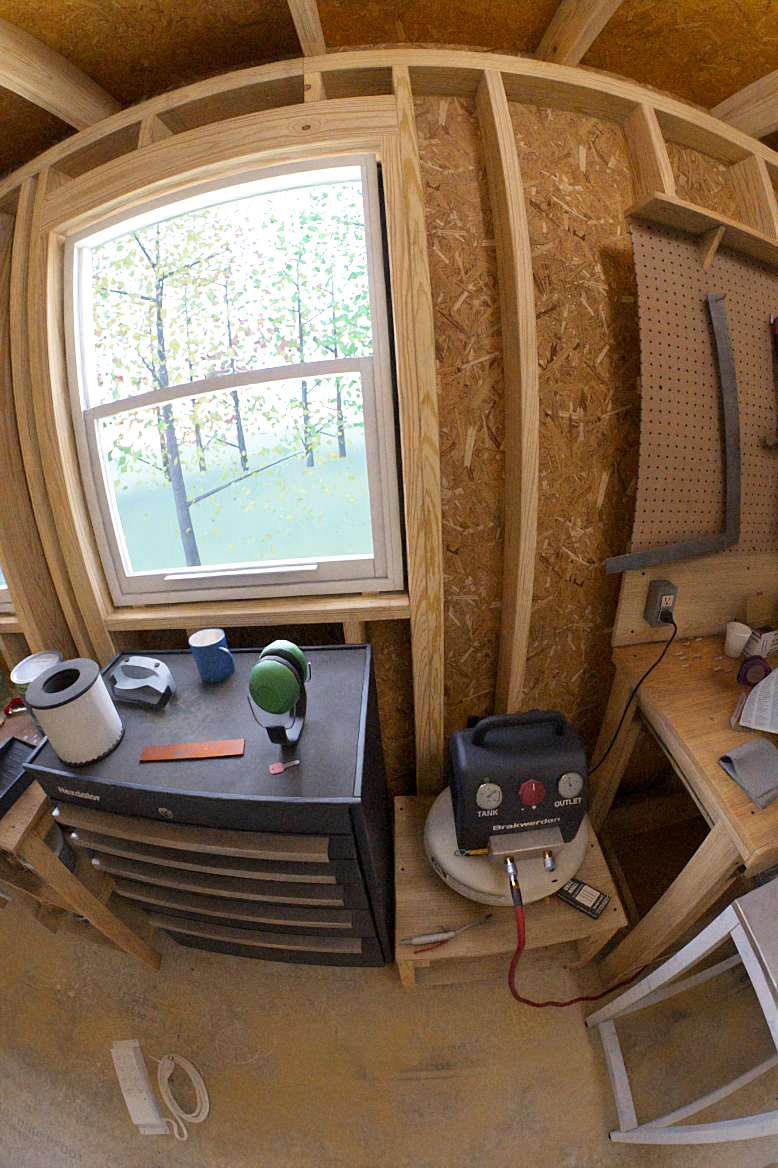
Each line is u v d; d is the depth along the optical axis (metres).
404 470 0.861
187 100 0.455
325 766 0.654
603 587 1.119
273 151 0.563
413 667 1.056
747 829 0.466
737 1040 0.456
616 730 1.020
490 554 1.082
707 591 0.950
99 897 0.802
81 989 0.756
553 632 1.177
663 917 0.653
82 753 0.623
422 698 1.094
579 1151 0.314
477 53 0.414
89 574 0.955
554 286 0.803
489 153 0.620
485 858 0.800
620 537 1.059
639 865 1.054
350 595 1.048
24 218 0.535
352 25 0.383
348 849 0.621
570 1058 0.629
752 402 0.737
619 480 0.996
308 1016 0.841
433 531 0.914
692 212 0.487
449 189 0.706
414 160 0.579
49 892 0.764
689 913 0.578
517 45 0.434
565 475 0.996
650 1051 0.564
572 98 0.498
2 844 0.563
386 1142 0.443
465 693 1.261
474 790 0.760
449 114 0.600
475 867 0.793
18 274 0.607
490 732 0.853
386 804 1.137
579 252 0.760
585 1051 0.637
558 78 0.433
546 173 0.668
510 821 0.750
